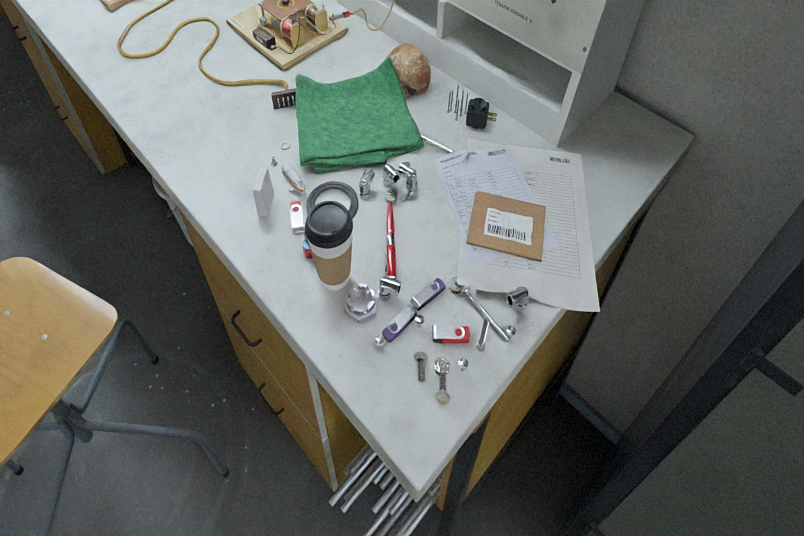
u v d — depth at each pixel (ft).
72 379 3.221
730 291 3.367
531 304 2.287
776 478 2.226
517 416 3.615
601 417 5.015
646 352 4.191
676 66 2.956
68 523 4.604
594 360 4.732
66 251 6.384
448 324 2.228
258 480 4.819
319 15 3.401
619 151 2.870
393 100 3.055
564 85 2.944
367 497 4.734
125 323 4.842
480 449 3.015
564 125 2.802
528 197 2.660
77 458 4.933
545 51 2.708
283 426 5.116
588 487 4.775
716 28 2.712
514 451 4.977
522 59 3.093
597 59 2.685
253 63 3.355
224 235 2.514
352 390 2.052
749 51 2.648
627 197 2.666
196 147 2.884
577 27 2.530
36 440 5.032
